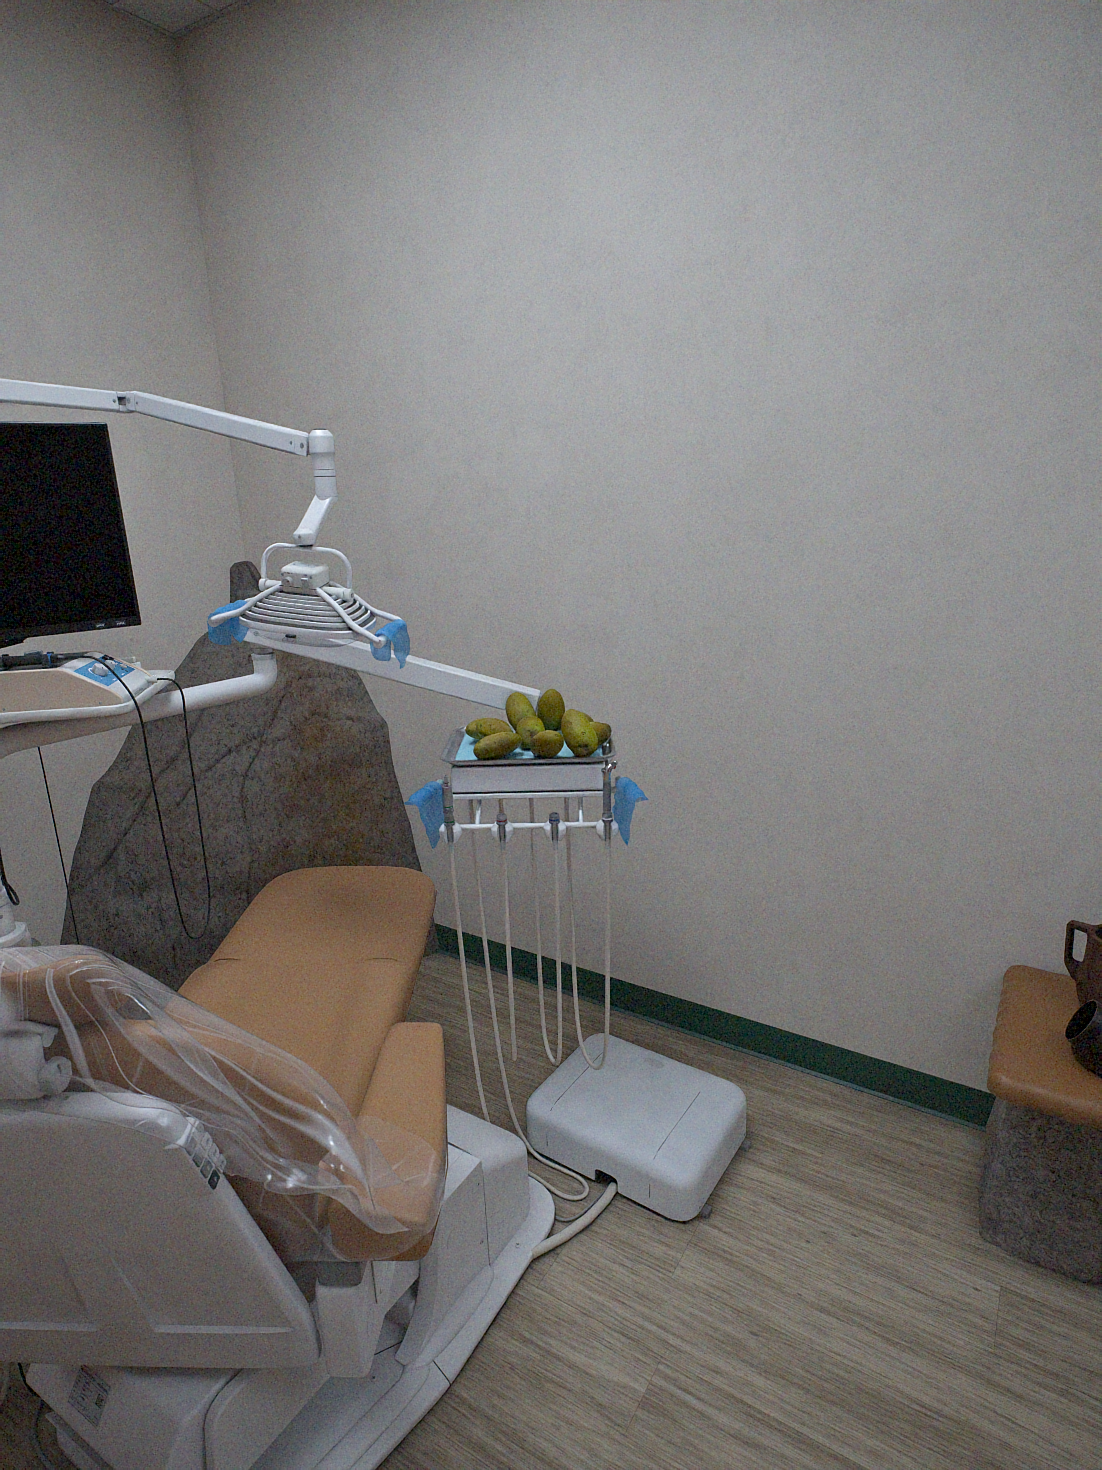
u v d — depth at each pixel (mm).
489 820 2597
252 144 2404
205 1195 980
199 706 1815
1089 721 1679
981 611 1730
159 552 2606
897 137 1596
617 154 1877
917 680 1830
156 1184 966
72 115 2241
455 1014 2518
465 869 2707
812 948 2130
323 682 2675
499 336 2148
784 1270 1669
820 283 1730
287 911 2010
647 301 1926
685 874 2272
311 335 2471
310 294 2434
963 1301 1594
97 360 2375
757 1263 1686
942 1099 2048
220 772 2535
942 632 1779
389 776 2749
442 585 2455
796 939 2147
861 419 1755
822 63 1629
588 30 1841
